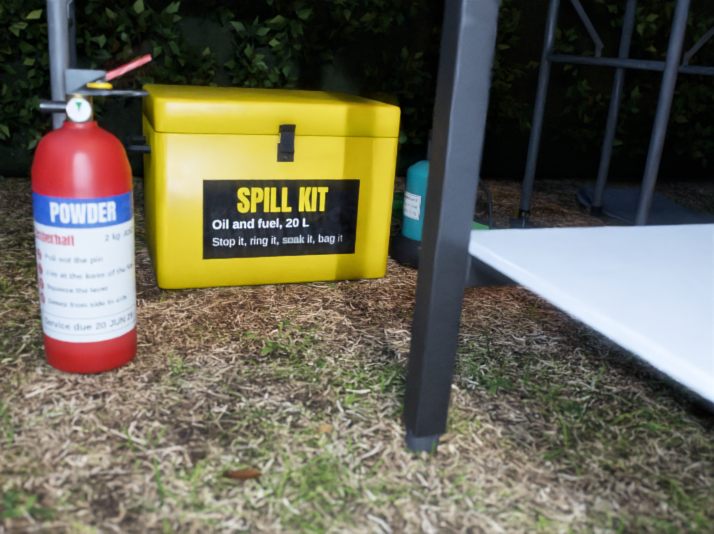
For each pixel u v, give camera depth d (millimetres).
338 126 1101
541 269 575
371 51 1961
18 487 606
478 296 1180
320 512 608
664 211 1899
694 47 1517
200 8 1755
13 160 1733
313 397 801
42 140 747
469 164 618
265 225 1111
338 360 904
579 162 2341
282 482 620
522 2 2074
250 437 711
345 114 1098
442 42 606
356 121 1109
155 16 1695
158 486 603
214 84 1744
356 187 1145
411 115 2067
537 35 2127
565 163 2323
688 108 2398
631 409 829
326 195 1131
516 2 2067
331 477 650
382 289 1180
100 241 763
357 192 1149
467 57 585
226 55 1827
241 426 731
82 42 1601
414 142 1972
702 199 2203
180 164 1034
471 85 594
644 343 442
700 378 400
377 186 1158
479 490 637
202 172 1049
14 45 1625
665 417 808
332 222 1150
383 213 1178
